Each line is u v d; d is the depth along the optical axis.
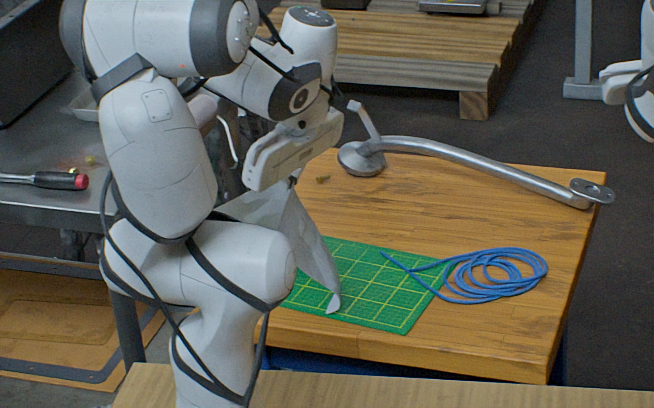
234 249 1.516
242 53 1.372
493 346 1.919
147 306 2.712
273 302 1.534
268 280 1.511
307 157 1.958
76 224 2.051
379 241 2.208
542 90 4.076
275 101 1.733
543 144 3.758
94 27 1.370
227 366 1.603
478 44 4.099
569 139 3.771
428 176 2.393
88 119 2.288
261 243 1.520
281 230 1.935
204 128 2.303
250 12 1.528
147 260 1.510
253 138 3.523
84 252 3.212
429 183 2.370
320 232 2.252
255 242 1.520
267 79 1.729
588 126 3.832
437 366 1.946
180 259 1.530
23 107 2.351
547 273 2.076
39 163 2.190
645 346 2.879
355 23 4.347
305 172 2.450
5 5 2.526
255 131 3.498
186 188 1.419
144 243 1.487
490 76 3.891
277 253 1.520
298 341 2.017
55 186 2.086
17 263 2.910
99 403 2.444
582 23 3.868
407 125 3.945
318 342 2.004
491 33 4.167
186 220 1.449
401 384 1.862
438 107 4.036
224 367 1.602
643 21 1.657
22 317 2.718
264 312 1.528
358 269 2.133
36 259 2.921
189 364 1.601
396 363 1.971
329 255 2.046
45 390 2.495
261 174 1.871
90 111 2.265
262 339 1.526
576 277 2.093
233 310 1.538
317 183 2.408
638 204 3.416
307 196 2.368
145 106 1.348
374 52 4.140
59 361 2.568
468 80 3.871
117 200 1.464
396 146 2.338
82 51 1.383
